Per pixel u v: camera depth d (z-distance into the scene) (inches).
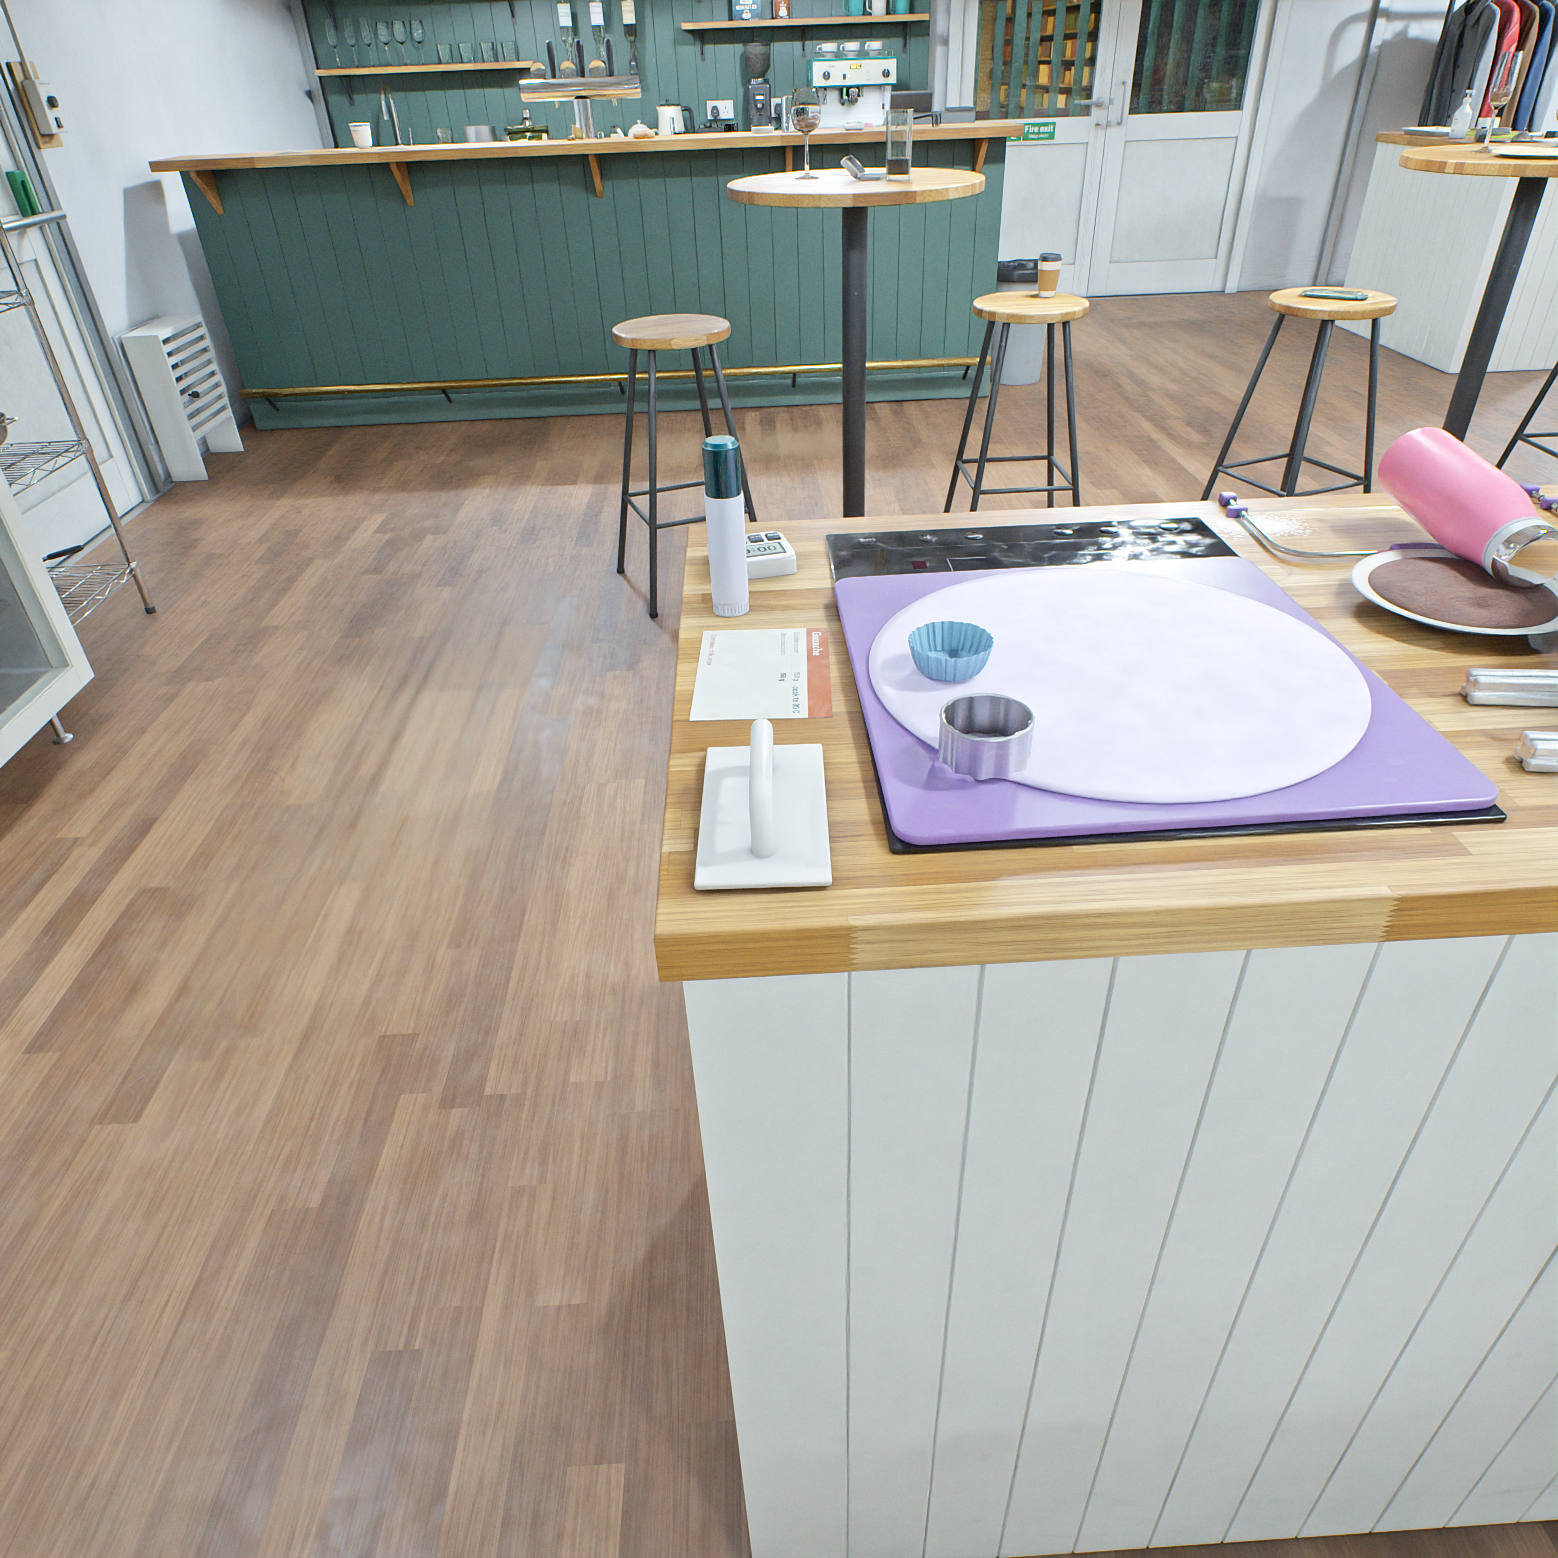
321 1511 46.60
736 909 23.86
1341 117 247.77
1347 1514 43.36
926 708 29.75
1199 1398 37.20
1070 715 29.19
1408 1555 43.92
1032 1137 28.55
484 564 135.61
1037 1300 33.13
